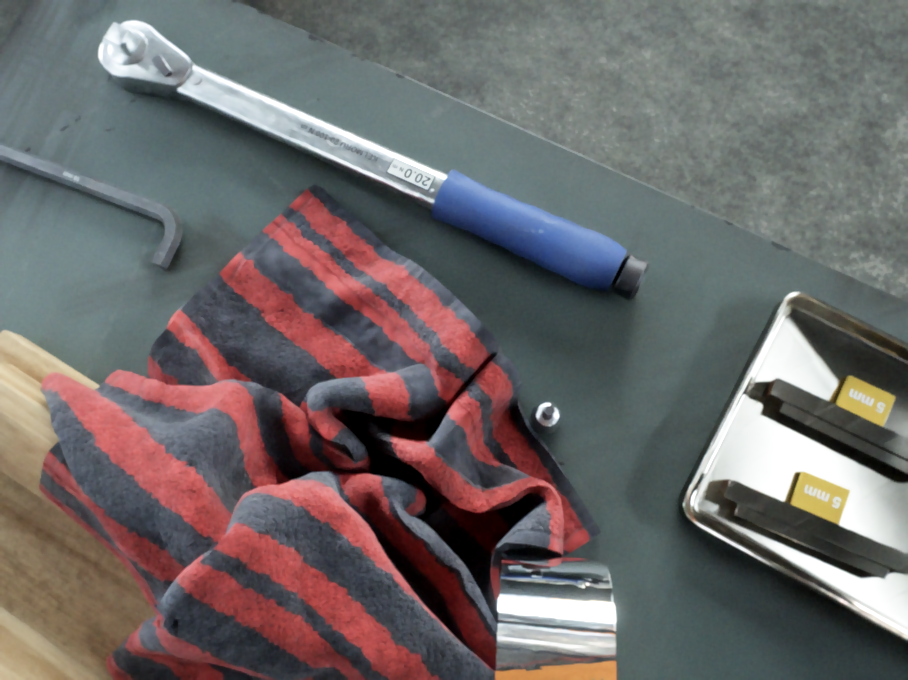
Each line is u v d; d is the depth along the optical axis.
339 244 0.493
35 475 0.441
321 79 0.525
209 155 0.519
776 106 1.161
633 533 0.449
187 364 0.457
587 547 0.449
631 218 0.490
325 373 0.473
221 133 0.522
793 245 1.113
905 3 1.183
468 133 0.510
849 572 0.434
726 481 0.441
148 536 0.383
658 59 1.190
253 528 0.359
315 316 0.482
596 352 0.473
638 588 0.442
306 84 0.525
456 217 0.472
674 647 0.434
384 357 0.469
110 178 0.520
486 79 1.202
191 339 0.465
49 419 0.411
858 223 1.114
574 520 0.448
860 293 0.470
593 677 0.334
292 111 0.497
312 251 0.492
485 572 0.444
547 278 0.485
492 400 0.426
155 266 0.504
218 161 0.517
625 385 0.467
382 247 0.492
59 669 0.428
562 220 0.464
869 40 1.174
